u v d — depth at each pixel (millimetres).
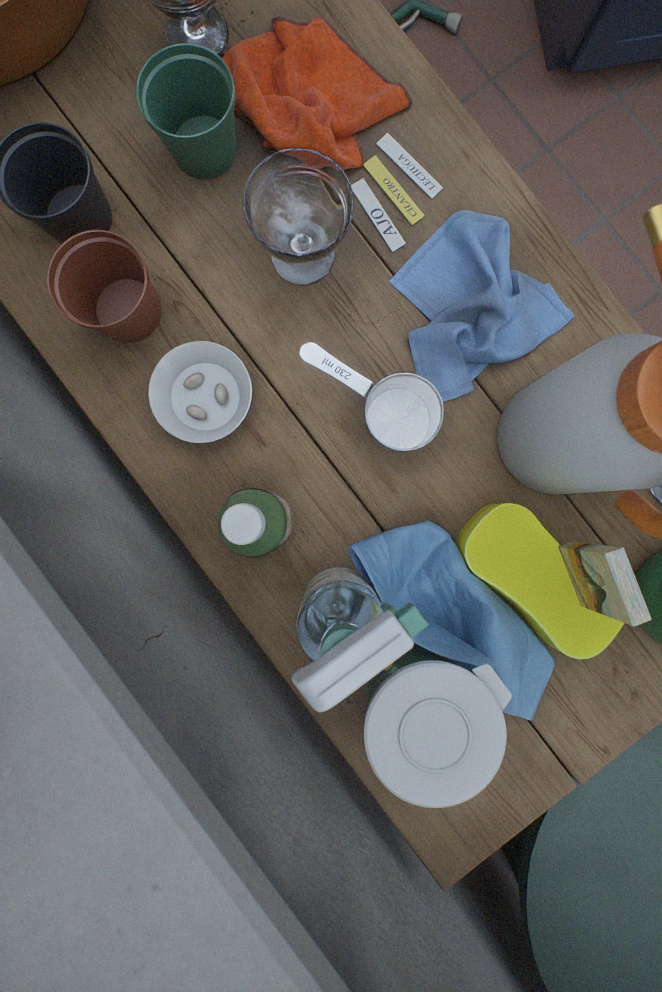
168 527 670
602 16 1254
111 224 593
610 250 1498
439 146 600
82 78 600
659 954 625
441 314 577
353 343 588
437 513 581
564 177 1506
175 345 587
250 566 577
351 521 580
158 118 552
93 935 265
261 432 583
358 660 323
